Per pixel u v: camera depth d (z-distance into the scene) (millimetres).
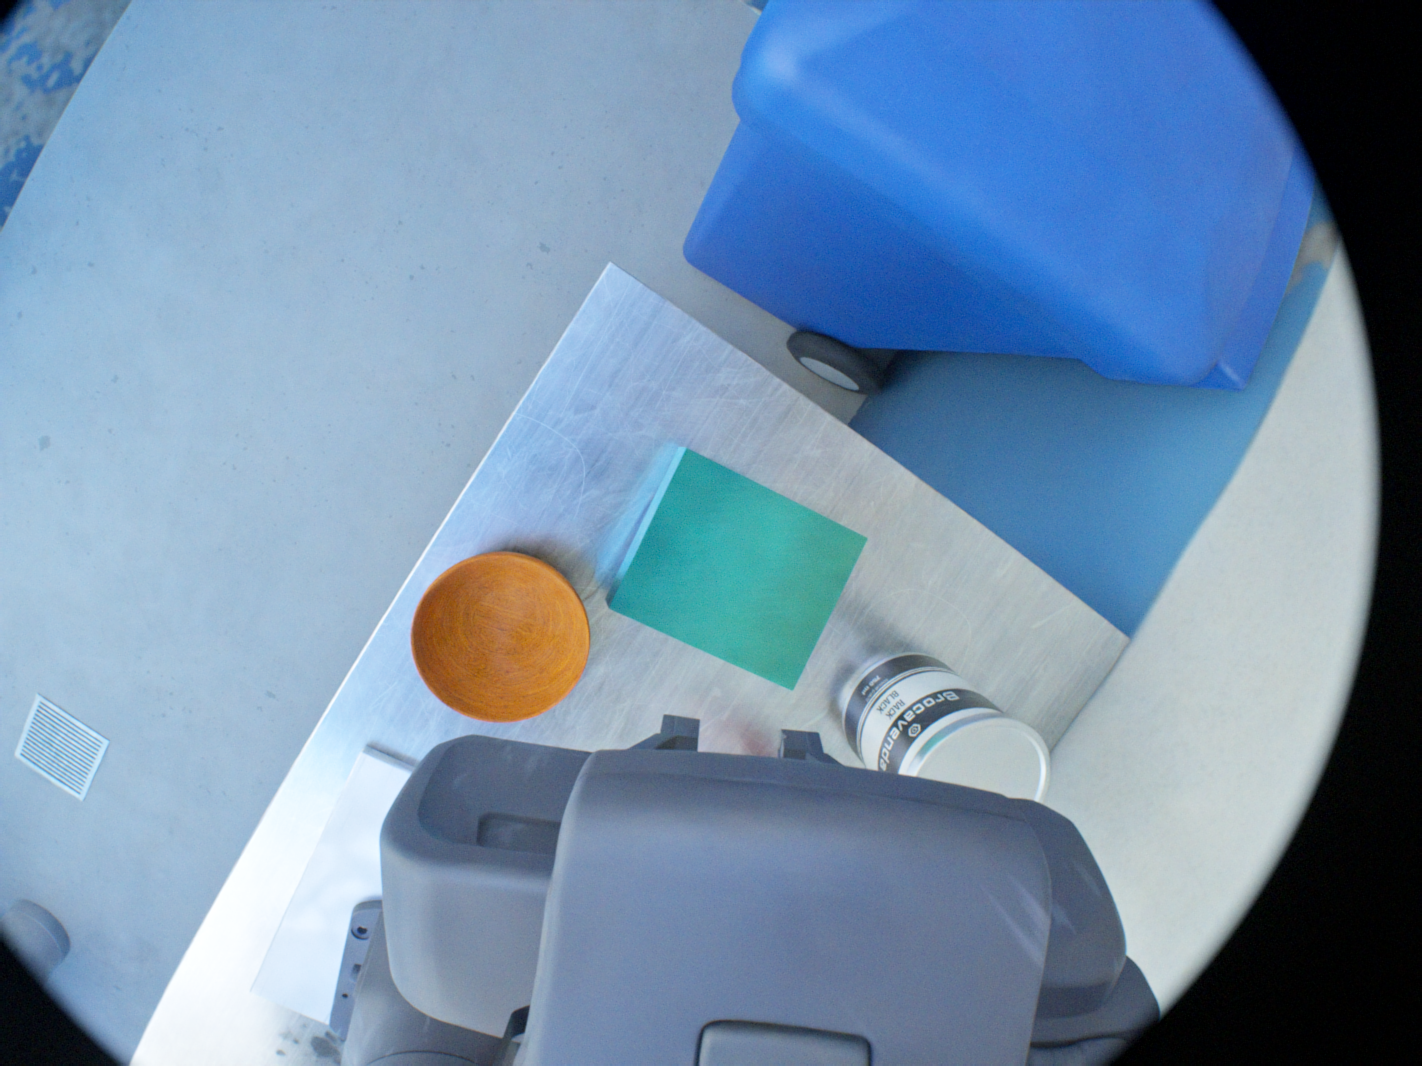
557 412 470
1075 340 552
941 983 72
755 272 1040
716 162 1268
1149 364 501
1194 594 514
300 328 1262
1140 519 608
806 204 658
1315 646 392
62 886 1419
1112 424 709
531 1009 83
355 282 1256
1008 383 939
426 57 1198
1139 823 451
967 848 76
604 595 494
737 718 518
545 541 484
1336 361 471
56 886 1418
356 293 1259
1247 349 501
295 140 1204
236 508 1307
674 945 77
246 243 1228
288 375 1274
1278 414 515
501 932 145
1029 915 72
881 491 497
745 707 517
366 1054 389
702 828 80
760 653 471
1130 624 558
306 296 1253
